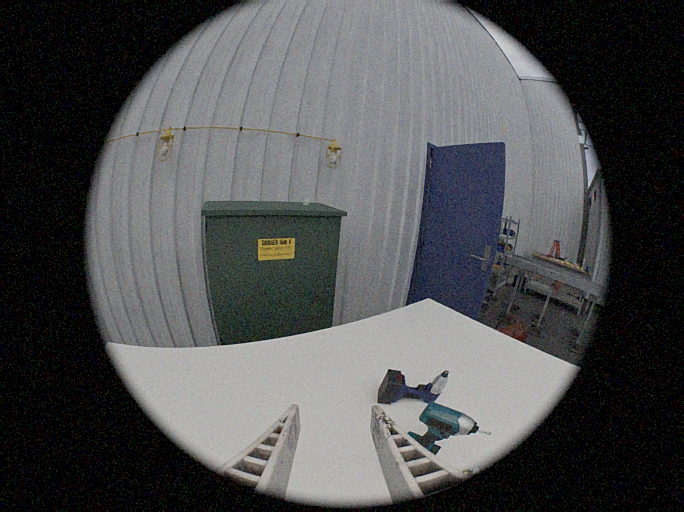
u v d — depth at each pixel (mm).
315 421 459
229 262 992
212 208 910
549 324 2120
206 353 628
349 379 657
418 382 641
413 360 769
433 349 838
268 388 557
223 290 998
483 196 1566
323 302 1358
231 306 1037
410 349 844
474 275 1666
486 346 818
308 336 889
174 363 503
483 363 700
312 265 1258
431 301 1333
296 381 616
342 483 244
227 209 922
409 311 1192
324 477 261
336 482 247
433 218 2154
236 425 371
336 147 1398
